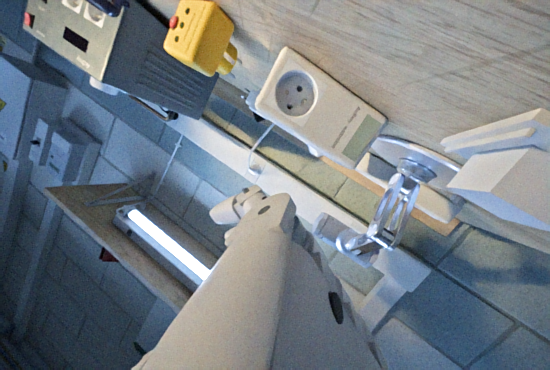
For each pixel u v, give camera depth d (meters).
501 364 0.563
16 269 1.188
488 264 0.547
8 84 0.841
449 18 0.076
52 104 0.898
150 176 0.816
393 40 0.101
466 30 0.076
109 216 0.665
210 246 0.791
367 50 0.120
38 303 1.160
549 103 0.084
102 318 1.017
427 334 0.608
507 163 0.111
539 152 0.103
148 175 0.805
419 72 0.111
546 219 0.105
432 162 0.215
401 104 0.155
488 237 0.541
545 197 0.104
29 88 0.815
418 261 0.545
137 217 0.640
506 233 0.358
